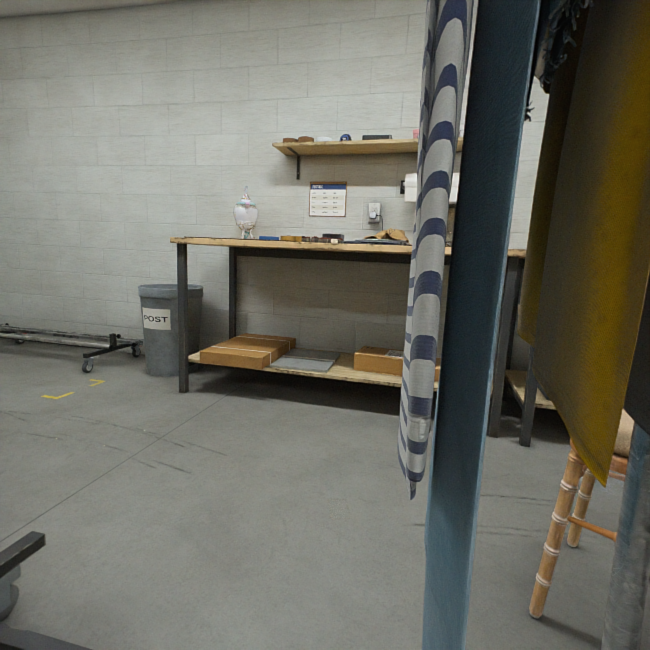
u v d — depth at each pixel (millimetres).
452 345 363
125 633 917
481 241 310
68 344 3013
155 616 959
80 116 3085
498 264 277
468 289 332
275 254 2788
